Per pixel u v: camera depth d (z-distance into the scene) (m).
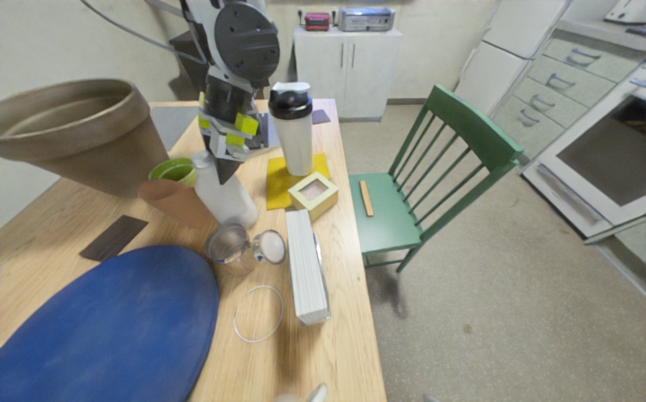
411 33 1.844
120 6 1.239
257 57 0.192
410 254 0.846
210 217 0.443
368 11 1.510
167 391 0.251
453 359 0.849
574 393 0.784
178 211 0.361
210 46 0.206
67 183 0.507
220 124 0.241
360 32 1.549
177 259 0.362
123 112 0.353
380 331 0.912
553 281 1.064
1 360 0.266
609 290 1.037
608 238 1.148
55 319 0.302
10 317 0.315
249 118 0.255
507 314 0.961
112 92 0.445
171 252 0.368
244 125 0.251
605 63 1.089
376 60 1.632
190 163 0.455
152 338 0.294
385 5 1.678
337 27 1.667
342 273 0.365
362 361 0.284
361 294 0.342
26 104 0.382
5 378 0.257
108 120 0.335
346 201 0.476
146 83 1.406
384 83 1.783
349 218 0.444
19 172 0.794
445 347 0.876
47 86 0.398
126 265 0.354
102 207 0.458
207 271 0.344
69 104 0.427
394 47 1.566
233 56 0.183
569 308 0.980
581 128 1.185
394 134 1.980
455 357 0.853
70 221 0.433
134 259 0.360
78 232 0.415
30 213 0.446
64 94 0.417
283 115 0.373
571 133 1.233
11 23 0.790
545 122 1.387
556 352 0.867
